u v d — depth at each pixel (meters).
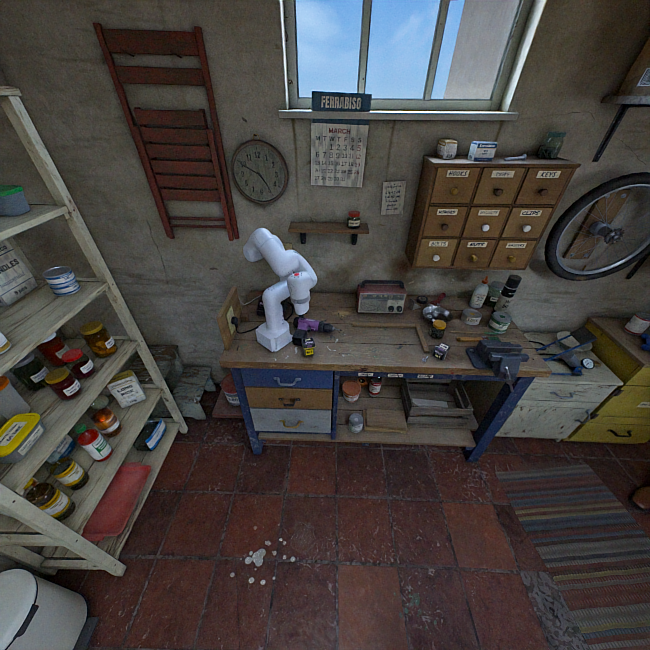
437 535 1.532
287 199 1.424
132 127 1.226
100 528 1.430
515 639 1.256
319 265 1.639
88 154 1.333
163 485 1.708
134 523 1.560
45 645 1.087
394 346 1.370
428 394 1.982
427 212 1.271
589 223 1.437
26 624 0.992
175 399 1.908
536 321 1.839
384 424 1.766
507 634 1.267
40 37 1.104
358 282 1.700
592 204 1.403
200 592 1.352
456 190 1.183
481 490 1.708
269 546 1.485
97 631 1.261
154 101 1.205
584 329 1.497
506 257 1.386
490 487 1.722
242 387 1.444
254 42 1.087
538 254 1.564
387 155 1.296
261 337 1.332
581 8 1.019
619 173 1.321
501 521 1.590
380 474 1.768
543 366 1.282
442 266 1.426
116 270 1.699
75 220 1.078
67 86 1.187
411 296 1.712
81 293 1.165
